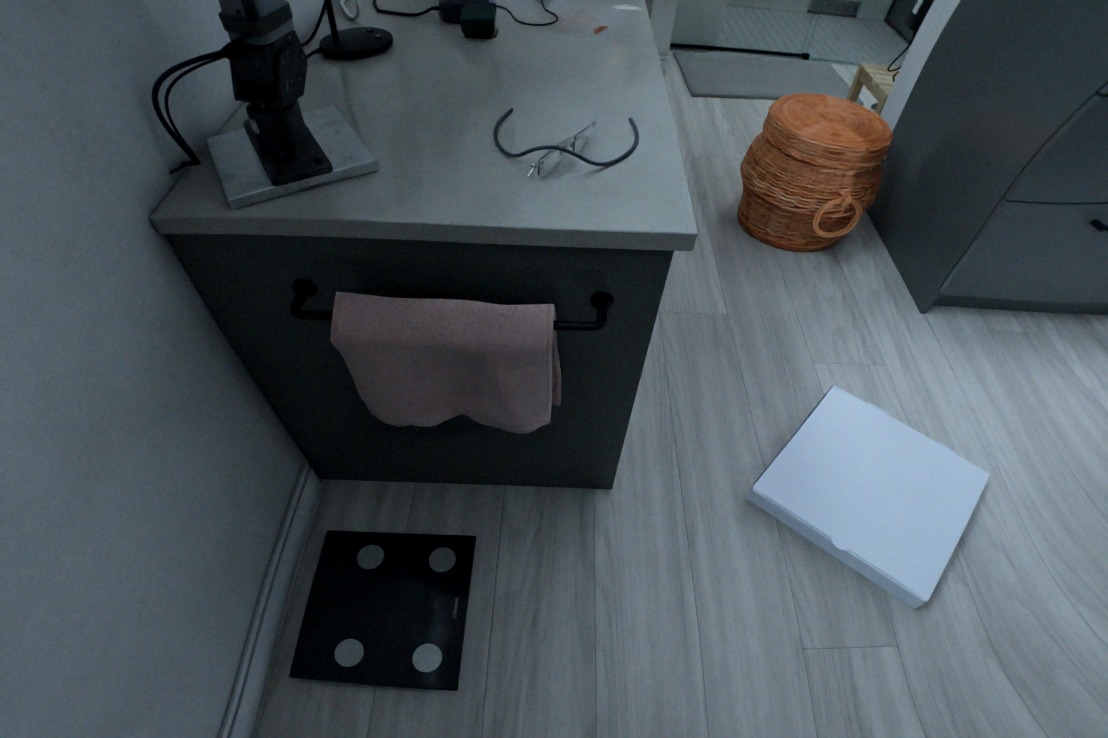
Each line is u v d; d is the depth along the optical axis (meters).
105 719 0.645
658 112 0.875
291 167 0.704
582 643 1.068
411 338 0.742
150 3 0.660
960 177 1.485
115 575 0.641
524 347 0.747
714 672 1.039
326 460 1.199
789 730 0.971
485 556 1.171
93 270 0.597
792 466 1.272
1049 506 1.266
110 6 0.610
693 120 2.391
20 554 0.527
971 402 1.462
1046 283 1.524
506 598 1.118
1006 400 1.469
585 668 1.040
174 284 0.749
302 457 1.187
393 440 1.124
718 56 2.816
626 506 1.250
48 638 0.564
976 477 1.259
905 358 1.556
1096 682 1.045
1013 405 1.458
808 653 1.061
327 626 1.051
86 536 0.597
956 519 1.191
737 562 1.177
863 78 2.014
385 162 0.764
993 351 1.584
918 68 1.664
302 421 1.075
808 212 1.678
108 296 0.623
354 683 0.990
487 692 1.009
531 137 0.816
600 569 1.160
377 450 1.158
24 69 0.525
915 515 1.198
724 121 2.395
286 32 0.641
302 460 1.187
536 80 0.936
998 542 1.207
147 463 0.705
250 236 0.717
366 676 0.997
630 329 0.838
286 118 0.699
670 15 2.445
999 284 1.536
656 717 0.988
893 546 1.152
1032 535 1.218
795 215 1.725
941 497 1.226
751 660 1.053
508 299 0.795
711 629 1.090
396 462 1.198
